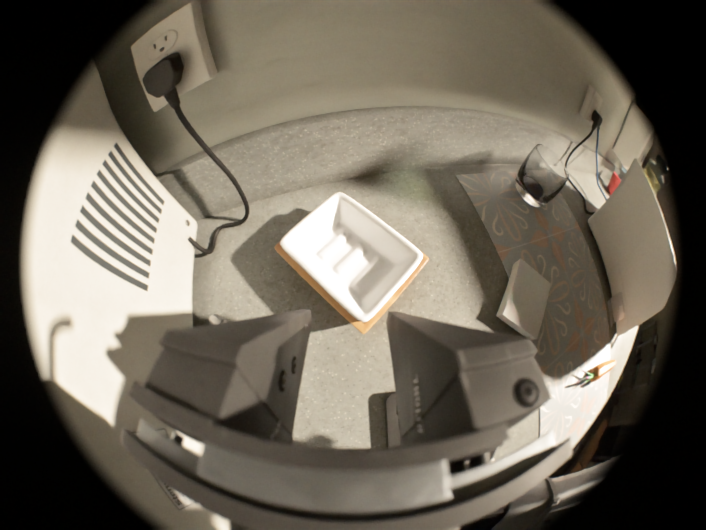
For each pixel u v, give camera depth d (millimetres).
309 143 225
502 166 314
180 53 67
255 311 227
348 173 286
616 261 179
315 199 284
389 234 207
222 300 232
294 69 151
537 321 193
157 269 152
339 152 248
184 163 193
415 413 63
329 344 213
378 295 189
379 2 86
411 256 201
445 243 254
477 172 304
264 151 217
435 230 261
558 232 258
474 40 119
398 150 263
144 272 133
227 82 139
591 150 255
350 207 222
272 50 124
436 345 54
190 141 181
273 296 234
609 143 199
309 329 127
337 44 134
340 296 183
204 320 222
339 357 208
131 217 119
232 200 270
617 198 144
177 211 196
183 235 205
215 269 248
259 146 209
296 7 82
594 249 246
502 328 211
